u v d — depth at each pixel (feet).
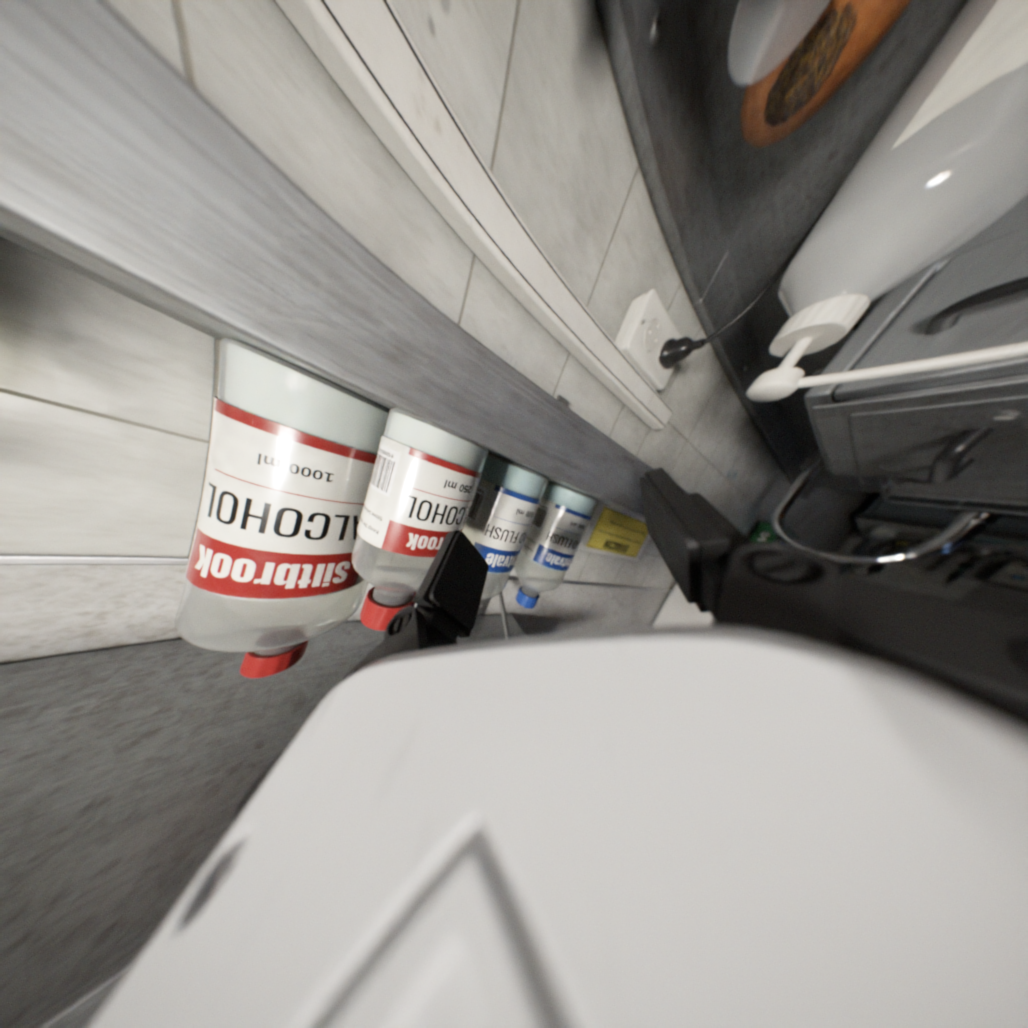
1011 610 5.707
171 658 0.776
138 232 0.178
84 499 0.656
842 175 1.065
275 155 0.621
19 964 0.465
